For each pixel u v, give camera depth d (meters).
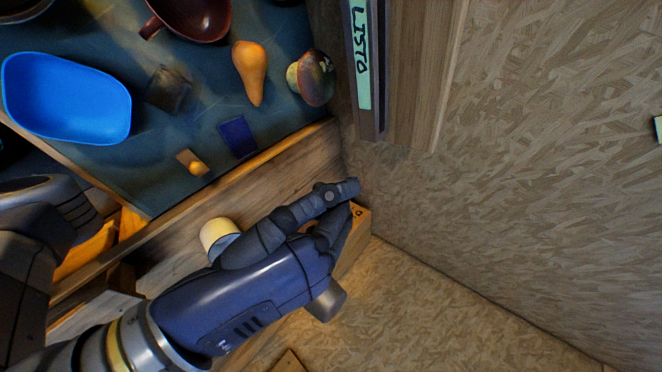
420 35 0.173
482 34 0.224
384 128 0.273
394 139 0.287
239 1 0.274
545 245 0.342
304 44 0.400
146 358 0.060
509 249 0.412
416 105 0.227
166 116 0.266
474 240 0.475
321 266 0.104
